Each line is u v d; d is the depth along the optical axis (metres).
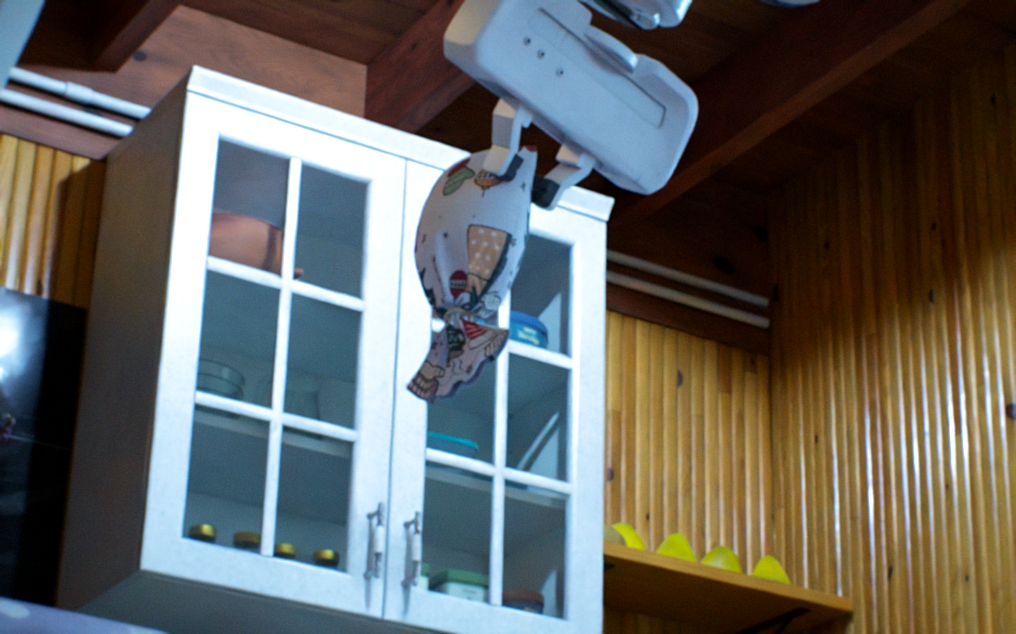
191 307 3.581
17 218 3.857
